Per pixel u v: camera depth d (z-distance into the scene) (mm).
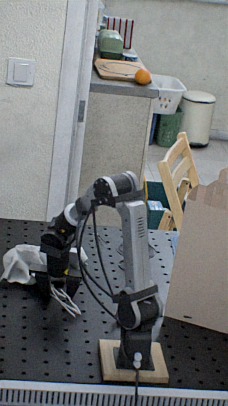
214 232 2084
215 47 6239
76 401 1854
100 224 4040
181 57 6238
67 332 2066
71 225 2002
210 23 6169
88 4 2686
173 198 3243
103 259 2484
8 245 2492
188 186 3664
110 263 2473
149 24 6121
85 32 2717
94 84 3783
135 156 3932
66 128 2787
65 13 2663
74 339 2040
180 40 6190
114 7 6048
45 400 1845
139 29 6127
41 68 2719
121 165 3941
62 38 2691
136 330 1898
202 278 2137
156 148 6080
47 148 2821
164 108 5921
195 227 2102
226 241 2079
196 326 2176
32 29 2670
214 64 6286
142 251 1880
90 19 2786
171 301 2189
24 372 1884
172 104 5913
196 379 1942
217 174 5699
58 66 2723
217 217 2067
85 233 2646
